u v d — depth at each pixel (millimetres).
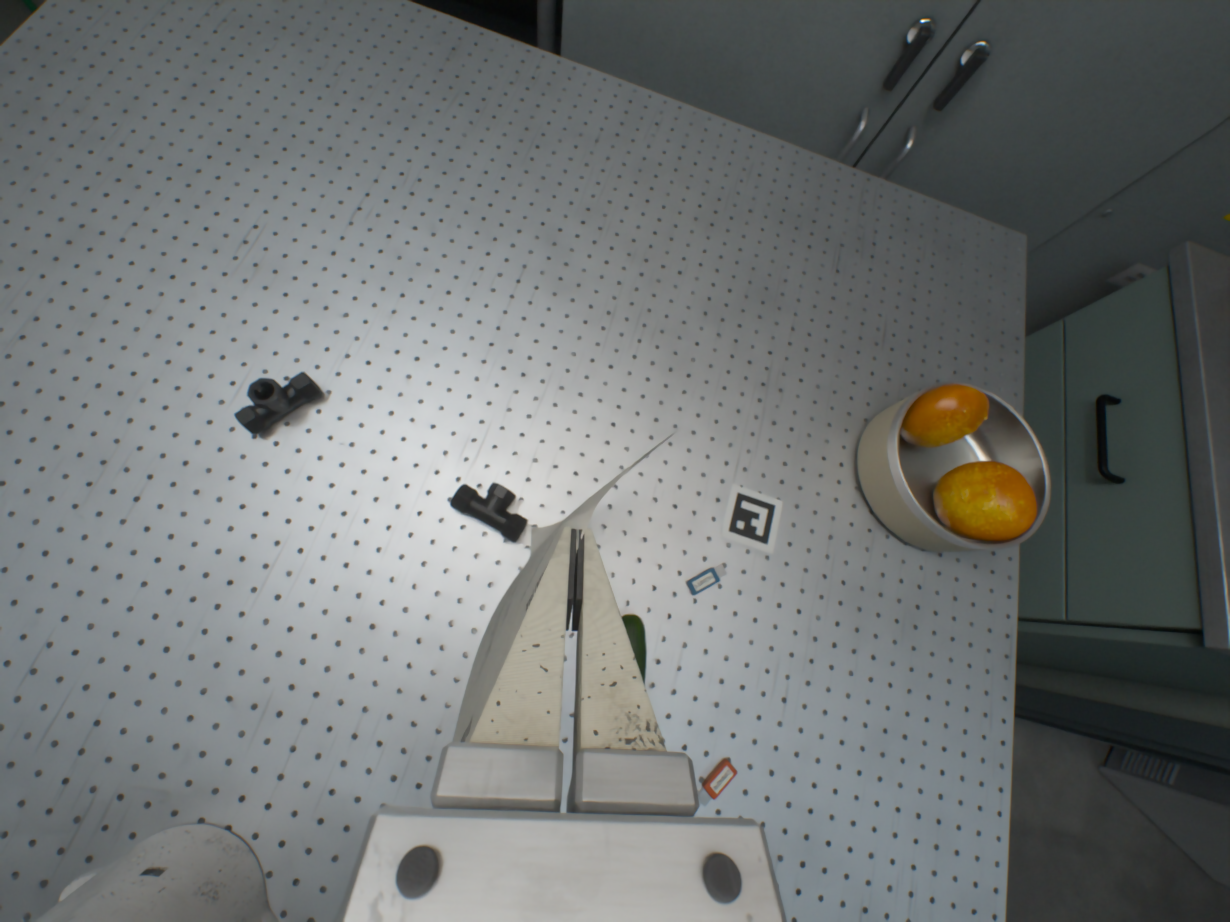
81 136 549
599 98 679
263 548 463
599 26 707
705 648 498
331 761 425
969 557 571
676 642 496
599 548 515
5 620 417
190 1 622
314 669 442
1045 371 850
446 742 442
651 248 629
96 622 427
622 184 644
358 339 540
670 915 67
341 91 618
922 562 560
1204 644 535
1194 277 662
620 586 503
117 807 394
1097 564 672
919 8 585
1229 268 679
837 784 481
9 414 461
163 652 428
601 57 747
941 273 685
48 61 569
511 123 647
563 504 517
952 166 747
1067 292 902
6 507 440
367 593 466
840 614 529
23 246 506
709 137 690
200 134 572
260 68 610
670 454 550
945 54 620
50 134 544
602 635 127
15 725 399
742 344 604
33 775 392
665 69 737
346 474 492
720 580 520
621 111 678
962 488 526
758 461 564
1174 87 581
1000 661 542
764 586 525
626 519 523
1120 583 638
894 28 610
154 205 540
